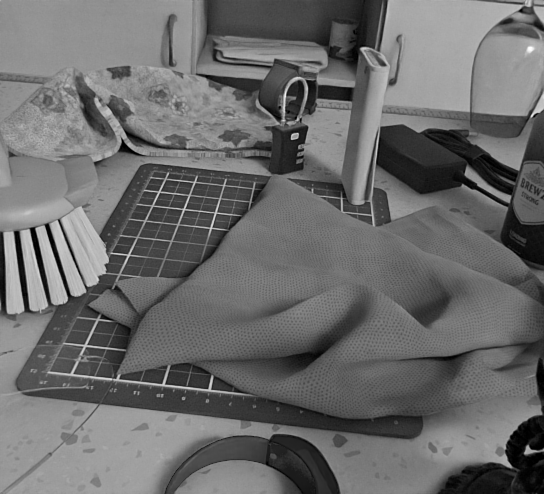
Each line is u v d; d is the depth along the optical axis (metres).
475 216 0.593
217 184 0.597
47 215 0.408
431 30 1.713
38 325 0.418
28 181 0.425
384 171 0.658
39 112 0.602
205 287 0.426
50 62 1.758
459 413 0.384
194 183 0.595
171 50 1.697
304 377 0.359
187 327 0.379
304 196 0.544
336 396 0.362
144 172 0.604
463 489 0.324
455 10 1.688
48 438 0.343
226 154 0.651
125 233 0.513
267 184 0.567
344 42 1.933
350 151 0.589
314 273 0.468
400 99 1.804
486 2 1.678
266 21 2.052
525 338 0.420
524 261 0.527
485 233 0.569
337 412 0.363
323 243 0.506
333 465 0.344
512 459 0.263
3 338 0.405
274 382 0.366
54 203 0.411
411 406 0.369
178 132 0.664
